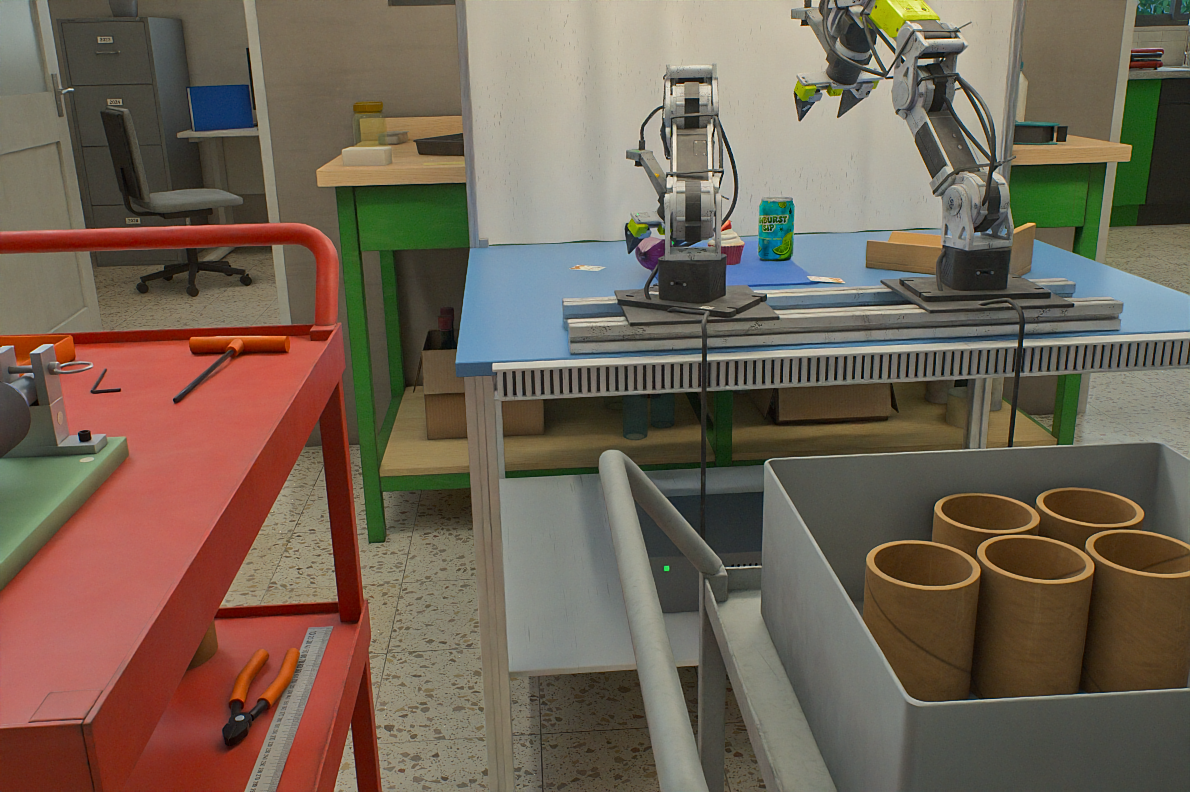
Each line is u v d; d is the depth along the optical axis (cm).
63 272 394.9
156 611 59.5
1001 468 103.1
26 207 366.2
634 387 148.4
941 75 161.5
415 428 289.8
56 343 113.0
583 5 221.7
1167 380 376.9
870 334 153.0
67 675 55.9
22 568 67.6
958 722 64.2
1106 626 88.9
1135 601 86.8
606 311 162.5
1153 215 663.1
